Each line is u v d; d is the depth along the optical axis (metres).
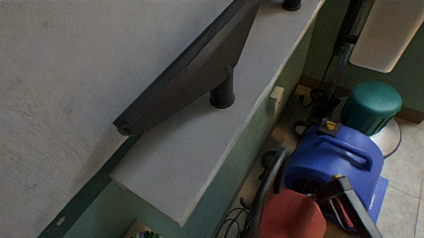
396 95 1.185
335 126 1.087
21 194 0.250
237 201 1.321
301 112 1.631
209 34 0.339
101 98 0.292
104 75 0.283
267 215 0.781
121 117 0.299
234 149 0.912
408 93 1.391
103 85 0.287
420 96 1.366
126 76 0.313
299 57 1.378
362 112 1.192
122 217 0.430
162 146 0.371
